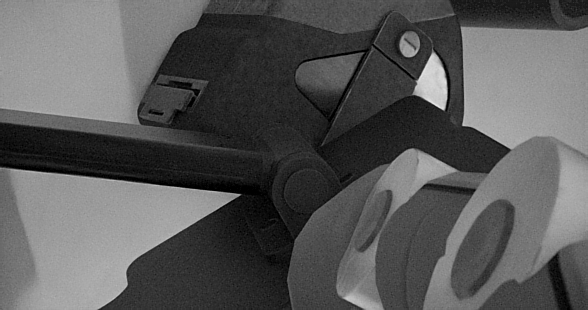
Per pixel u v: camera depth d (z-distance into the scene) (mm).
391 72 260
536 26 269
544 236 68
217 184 201
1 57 246
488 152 196
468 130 210
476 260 75
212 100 238
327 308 120
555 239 68
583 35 343
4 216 251
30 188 253
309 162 197
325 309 120
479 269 74
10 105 249
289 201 198
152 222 271
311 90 251
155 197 271
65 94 255
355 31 255
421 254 89
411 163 107
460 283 76
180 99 243
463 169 195
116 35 260
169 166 199
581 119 347
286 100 247
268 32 243
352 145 236
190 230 241
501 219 74
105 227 265
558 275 65
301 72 249
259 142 213
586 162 73
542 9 262
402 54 260
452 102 273
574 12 272
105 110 261
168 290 216
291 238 202
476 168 193
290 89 247
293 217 199
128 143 198
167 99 248
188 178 200
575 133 346
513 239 72
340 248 115
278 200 198
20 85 249
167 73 259
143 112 253
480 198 82
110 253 266
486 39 322
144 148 198
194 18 271
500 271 72
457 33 272
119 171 197
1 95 247
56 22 252
